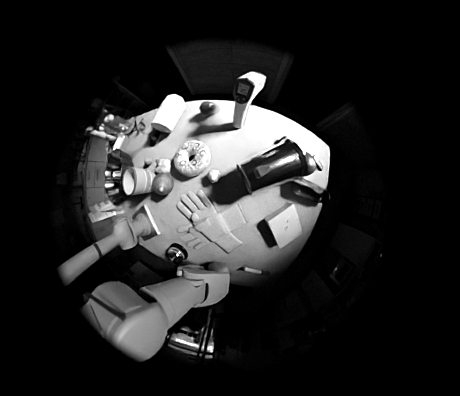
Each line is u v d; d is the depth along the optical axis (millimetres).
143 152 262
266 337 731
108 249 125
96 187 645
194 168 218
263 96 561
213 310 1775
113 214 364
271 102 611
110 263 1202
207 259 321
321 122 427
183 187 271
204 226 263
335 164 636
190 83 485
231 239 278
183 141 237
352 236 410
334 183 719
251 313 1750
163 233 326
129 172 189
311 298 635
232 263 309
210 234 275
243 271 313
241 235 279
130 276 1151
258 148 214
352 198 594
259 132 200
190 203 272
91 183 527
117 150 188
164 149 250
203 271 168
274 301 1462
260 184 162
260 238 272
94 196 633
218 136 221
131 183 215
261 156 150
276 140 197
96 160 494
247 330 1620
